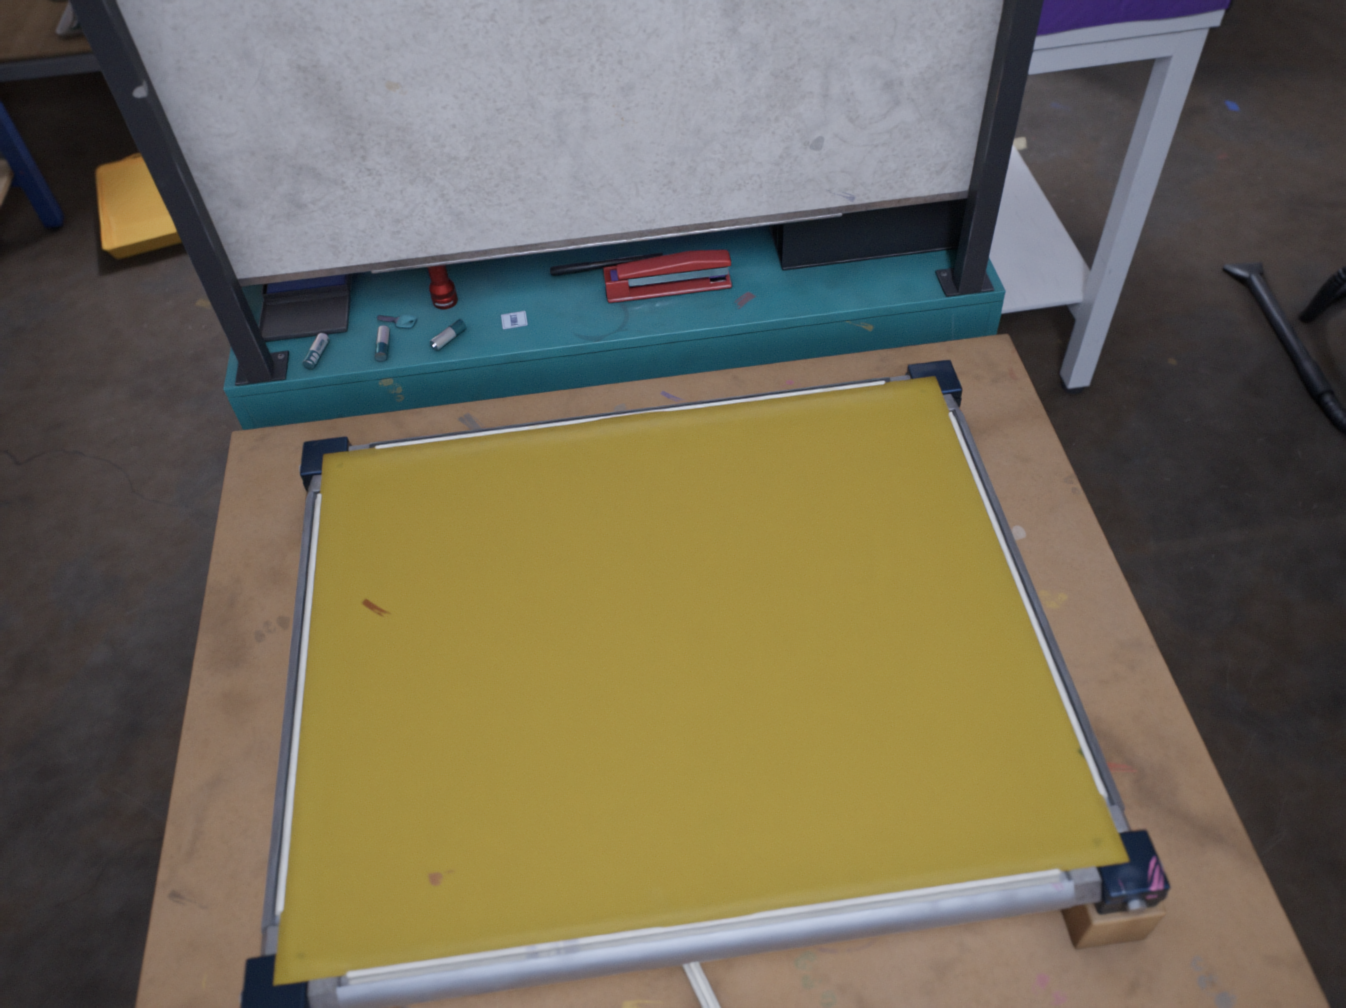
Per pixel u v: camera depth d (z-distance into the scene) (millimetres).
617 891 861
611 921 845
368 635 1028
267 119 1111
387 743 958
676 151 1196
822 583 1040
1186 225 2825
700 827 893
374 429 1329
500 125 1147
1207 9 1792
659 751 940
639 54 1108
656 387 1349
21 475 2492
